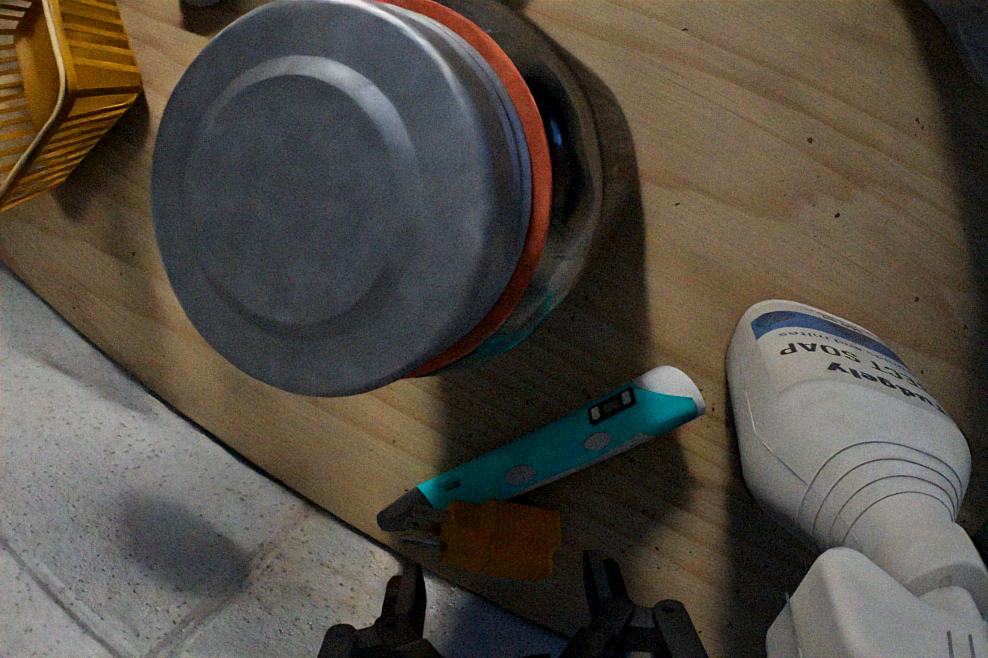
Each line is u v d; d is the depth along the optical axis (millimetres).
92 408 328
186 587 258
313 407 328
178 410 369
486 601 341
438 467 318
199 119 106
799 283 251
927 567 97
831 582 91
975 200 219
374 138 97
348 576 316
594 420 261
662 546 298
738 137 243
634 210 262
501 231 104
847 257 243
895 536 111
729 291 260
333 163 100
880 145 227
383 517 318
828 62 225
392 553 347
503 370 295
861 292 245
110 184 331
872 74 220
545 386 292
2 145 357
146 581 248
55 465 274
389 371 108
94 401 334
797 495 151
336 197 101
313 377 113
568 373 287
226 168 105
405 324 105
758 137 241
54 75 323
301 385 114
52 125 238
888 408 151
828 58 224
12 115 347
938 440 142
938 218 227
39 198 354
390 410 316
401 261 102
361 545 342
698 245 259
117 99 312
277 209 104
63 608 206
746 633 300
